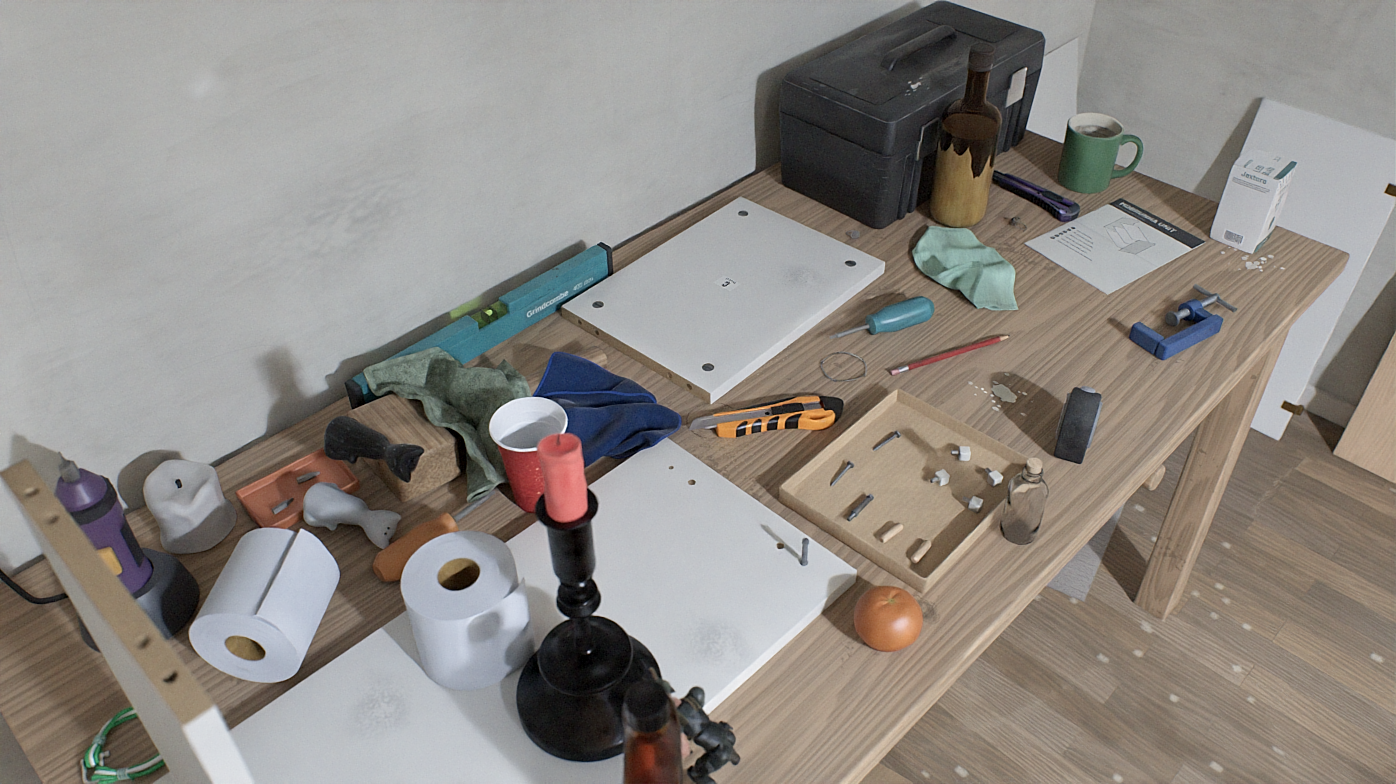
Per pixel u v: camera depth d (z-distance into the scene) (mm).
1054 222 1623
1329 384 2390
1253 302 1470
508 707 991
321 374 1330
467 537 1011
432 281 1390
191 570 1137
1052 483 1221
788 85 1595
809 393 1339
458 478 1235
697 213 1650
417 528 1137
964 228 1602
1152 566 1967
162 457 1224
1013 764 1798
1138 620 2013
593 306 1446
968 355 1391
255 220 1177
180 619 1075
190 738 575
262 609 973
